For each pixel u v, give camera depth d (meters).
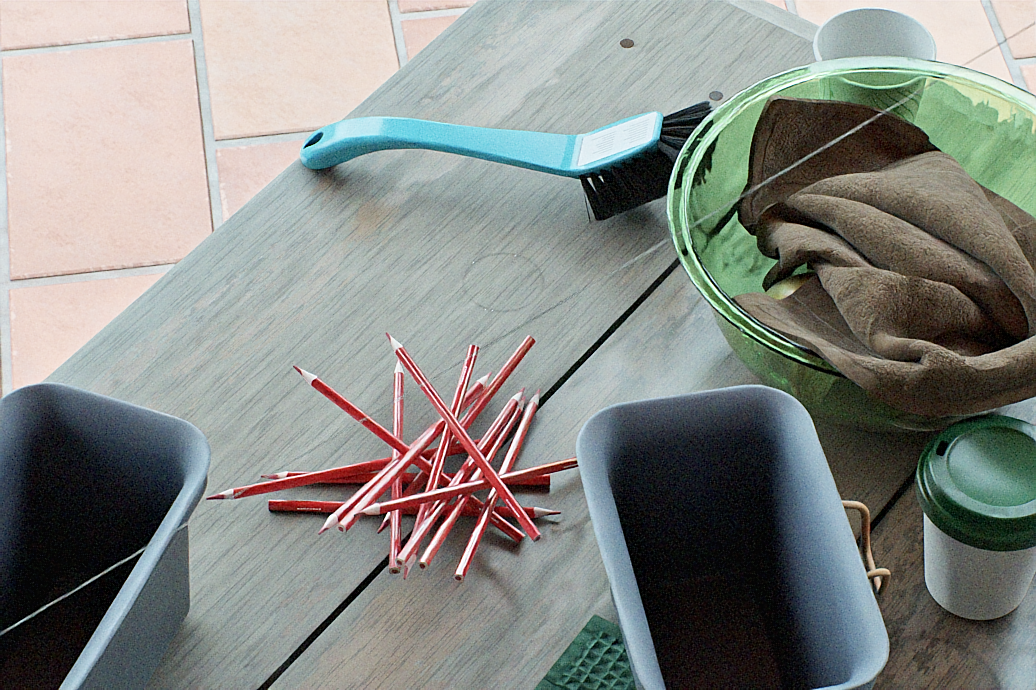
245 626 1.595
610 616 1.603
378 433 1.651
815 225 1.695
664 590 1.606
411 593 1.613
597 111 1.894
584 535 1.643
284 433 1.695
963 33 3.148
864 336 1.574
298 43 3.125
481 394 1.696
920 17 3.166
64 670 1.568
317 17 3.156
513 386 1.722
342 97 3.065
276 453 1.684
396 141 1.816
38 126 3.029
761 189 1.736
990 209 1.646
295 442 1.690
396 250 1.802
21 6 3.164
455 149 1.813
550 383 1.724
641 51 1.936
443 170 1.853
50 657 1.574
